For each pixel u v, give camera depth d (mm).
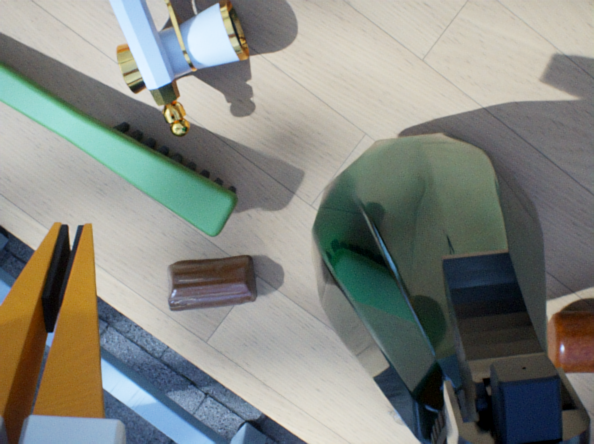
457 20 473
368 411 517
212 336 510
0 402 235
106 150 463
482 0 471
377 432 519
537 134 484
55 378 243
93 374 245
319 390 515
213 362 513
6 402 235
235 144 488
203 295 485
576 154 485
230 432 1430
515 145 485
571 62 476
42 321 275
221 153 489
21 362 250
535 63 476
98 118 487
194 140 488
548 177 488
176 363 1409
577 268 498
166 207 467
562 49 475
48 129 468
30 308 264
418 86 480
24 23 478
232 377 514
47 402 236
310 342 509
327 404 516
